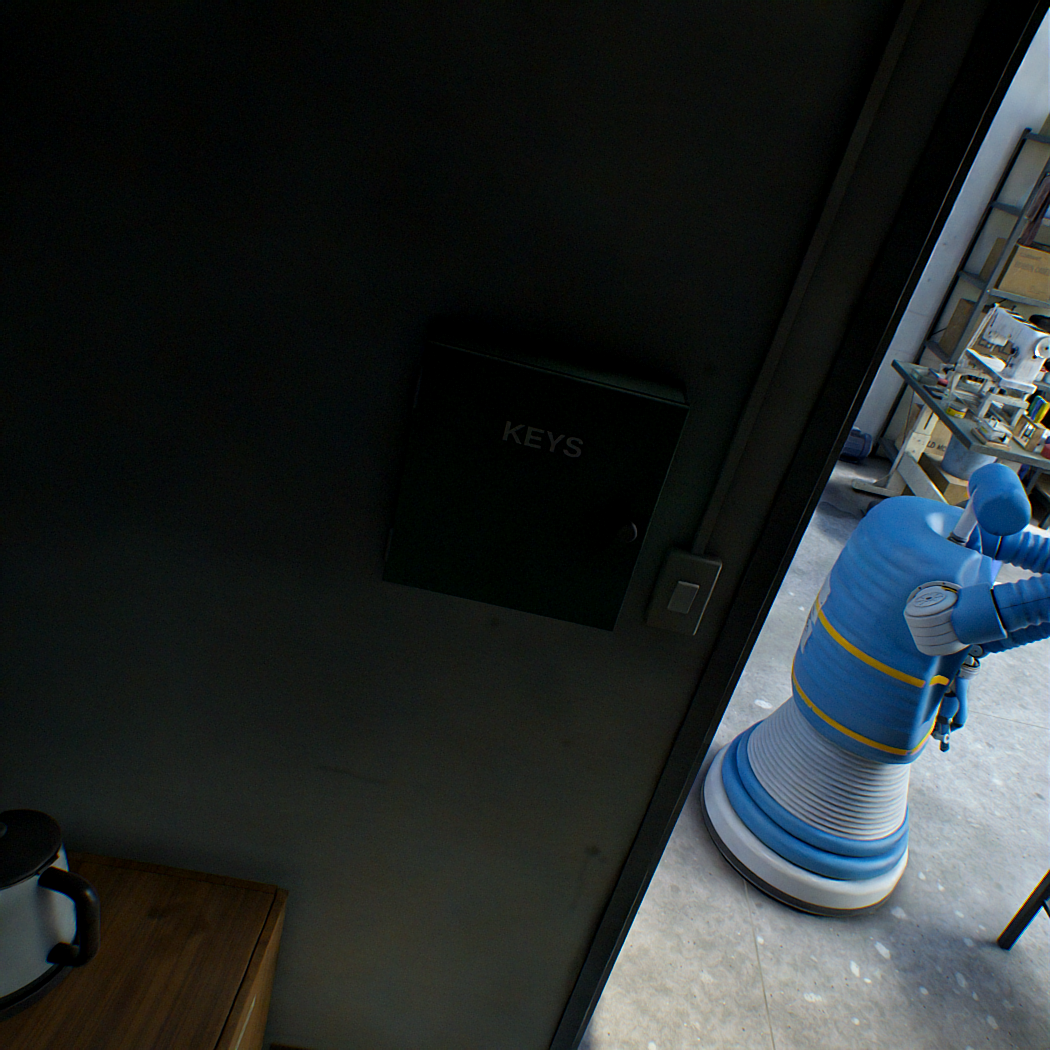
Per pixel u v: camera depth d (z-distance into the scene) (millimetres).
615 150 935
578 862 1459
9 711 1331
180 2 885
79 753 1369
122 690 1307
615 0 871
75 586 1221
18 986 1204
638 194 956
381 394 1073
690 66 896
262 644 1261
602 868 1464
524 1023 1669
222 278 1012
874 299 997
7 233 996
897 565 2077
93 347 1056
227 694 1306
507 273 999
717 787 2598
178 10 888
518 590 1099
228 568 1200
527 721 1317
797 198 954
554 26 883
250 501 1150
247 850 1464
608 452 1005
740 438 1070
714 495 1108
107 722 1338
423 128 930
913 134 921
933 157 926
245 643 1261
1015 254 4851
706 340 1030
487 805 1402
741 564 1176
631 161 940
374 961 1593
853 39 882
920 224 958
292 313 1029
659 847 1438
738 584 1191
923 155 929
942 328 5504
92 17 895
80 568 1206
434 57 899
